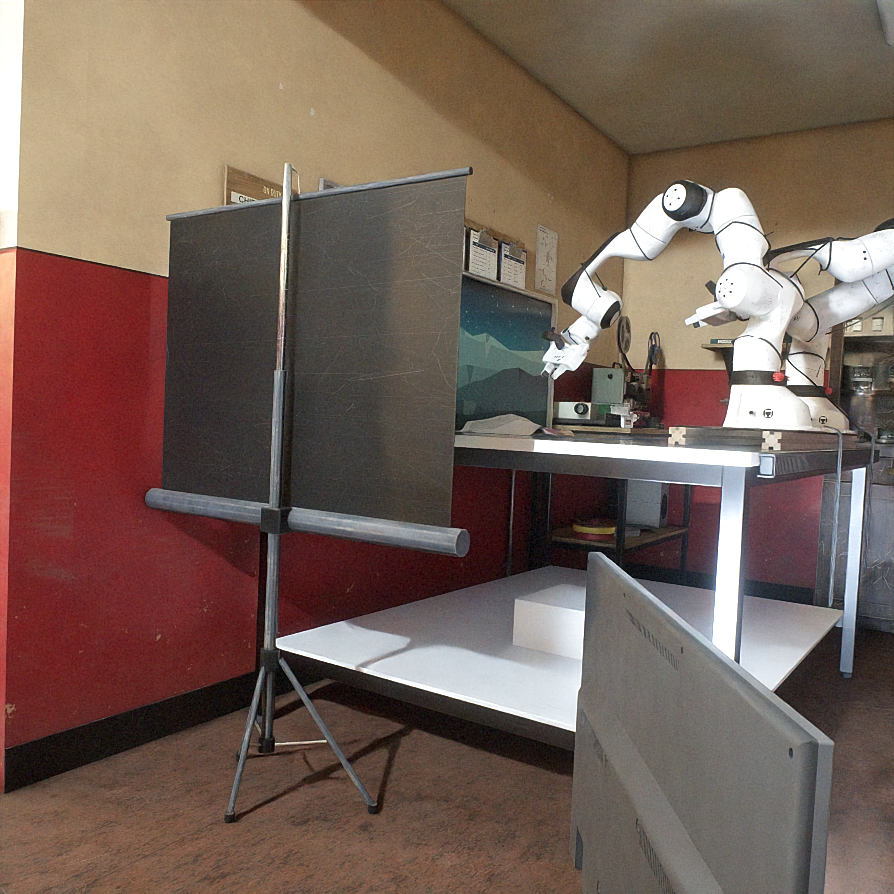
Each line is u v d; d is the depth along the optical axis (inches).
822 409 95.27
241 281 72.94
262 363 71.52
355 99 102.12
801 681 111.38
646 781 42.48
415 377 62.35
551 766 80.20
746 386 77.39
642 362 177.77
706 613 109.82
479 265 126.38
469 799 72.43
